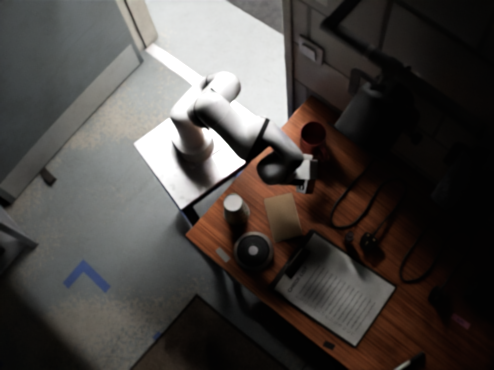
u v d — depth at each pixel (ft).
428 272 5.160
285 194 5.555
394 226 5.353
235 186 5.645
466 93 3.927
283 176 4.585
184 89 9.469
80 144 9.292
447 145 4.744
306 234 5.399
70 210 8.888
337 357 4.967
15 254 8.312
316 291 5.192
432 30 3.641
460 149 3.514
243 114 9.192
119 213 8.796
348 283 5.190
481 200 3.515
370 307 5.088
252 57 9.572
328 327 5.062
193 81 9.497
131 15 8.874
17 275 8.572
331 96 5.706
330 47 4.901
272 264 5.337
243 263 5.294
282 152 4.482
